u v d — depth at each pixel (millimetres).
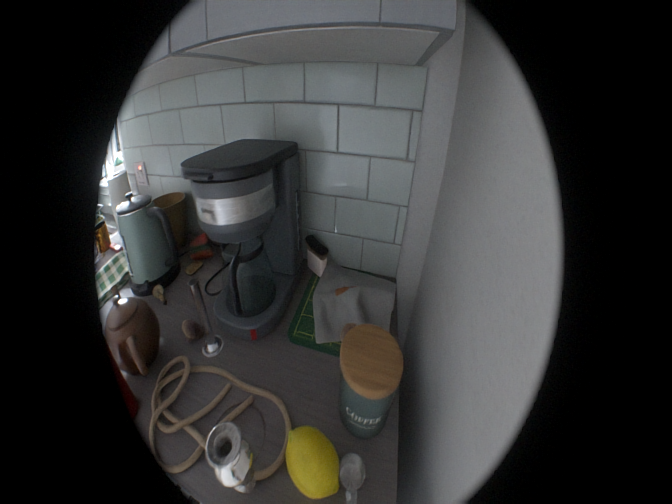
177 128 710
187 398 401
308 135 607
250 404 407
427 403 459
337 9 231
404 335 809
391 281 704
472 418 262
